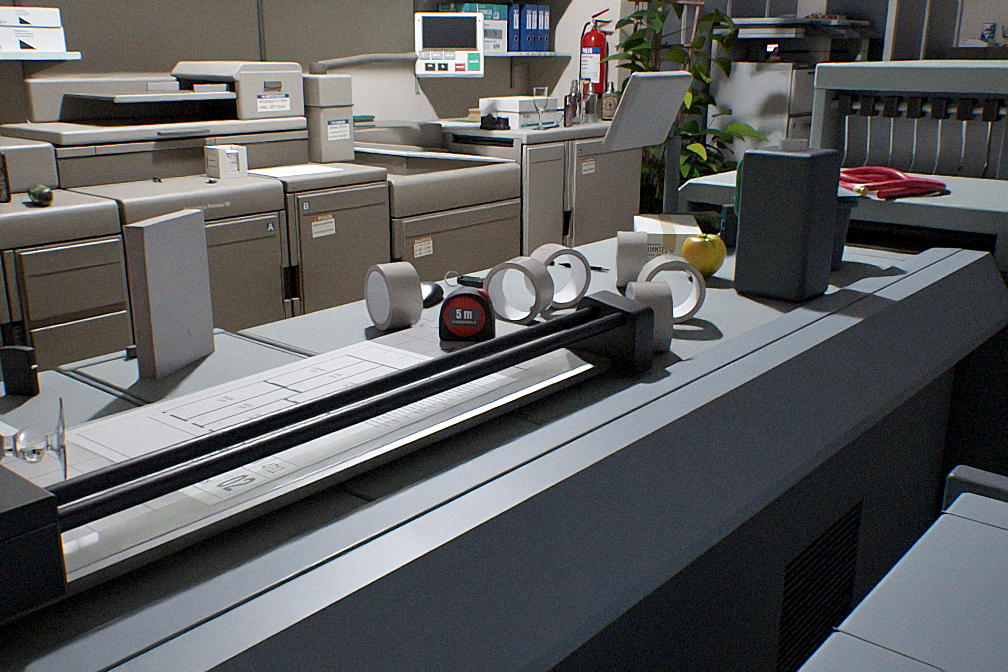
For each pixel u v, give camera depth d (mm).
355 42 5219
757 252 1593
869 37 7189
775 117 6687
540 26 5859
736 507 1038
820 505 1497
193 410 1040
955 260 1790
